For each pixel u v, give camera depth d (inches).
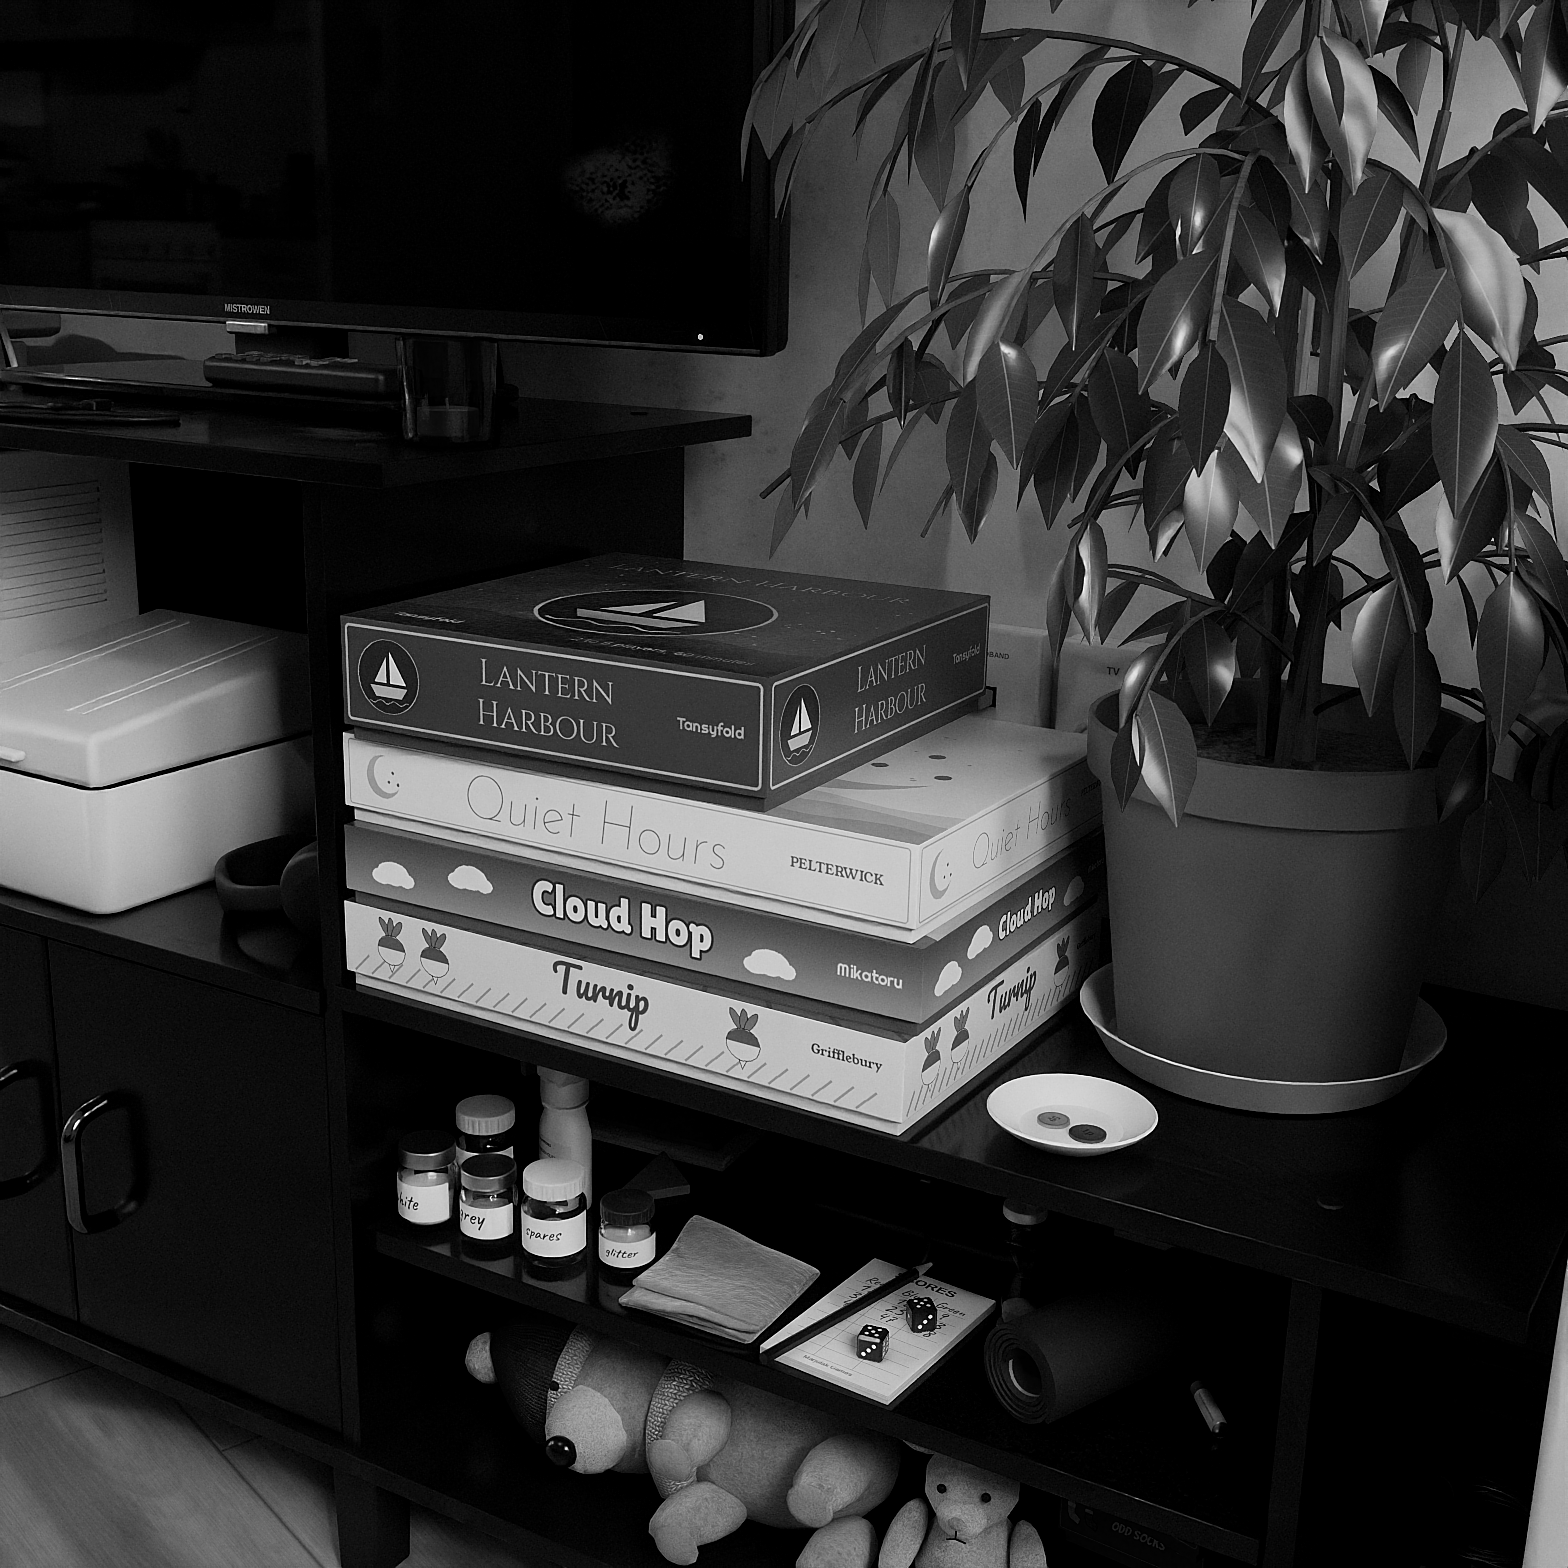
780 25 48.51
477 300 54.60
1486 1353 55.42
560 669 43.56
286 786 59.59
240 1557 55.48
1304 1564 41.37
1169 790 39.27
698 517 62.96
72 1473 58.99
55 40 60.52
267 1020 51.38
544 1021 46.19
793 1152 56.65
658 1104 58.52
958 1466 45.81
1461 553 35.81
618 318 52.32
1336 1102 43.00
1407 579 37.44
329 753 47.97
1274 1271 37.83
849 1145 42.28
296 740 59.64
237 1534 56.44
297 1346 53.74
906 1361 45.91
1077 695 56.36
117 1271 57.10
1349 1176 40.53
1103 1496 41.94
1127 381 37.48
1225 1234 38.18
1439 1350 52.73
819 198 58.27
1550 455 49.59
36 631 61.80
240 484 68.57
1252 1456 43.05
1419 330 33.60
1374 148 50.07
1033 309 40.80
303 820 60.44
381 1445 53.51
